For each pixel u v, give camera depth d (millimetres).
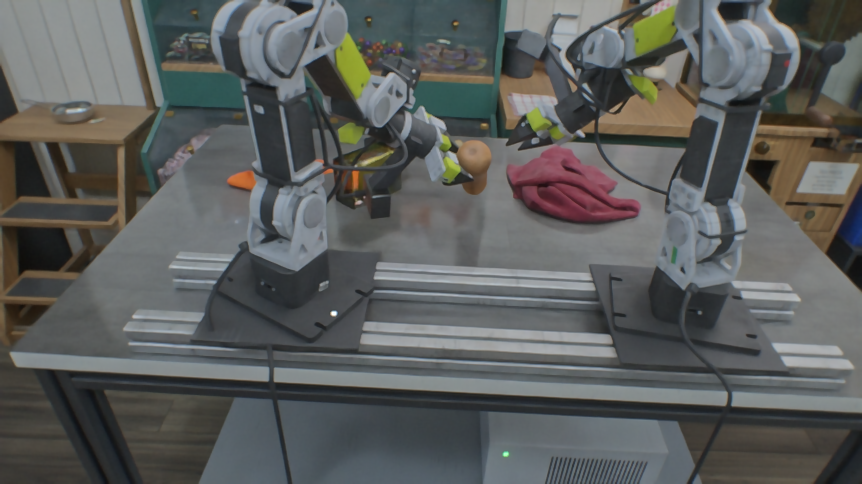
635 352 686
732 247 671
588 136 1567
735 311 746
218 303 730
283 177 653
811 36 1567
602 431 1257
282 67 558
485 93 1711
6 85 1943
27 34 1858
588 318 807
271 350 647
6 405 1737
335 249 926
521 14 1809
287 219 655
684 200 664
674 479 1354
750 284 823
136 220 975
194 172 1134
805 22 1550
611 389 704
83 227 1729
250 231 695
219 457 1354
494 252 937
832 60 1416
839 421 739
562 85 859
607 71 802
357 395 743
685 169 662
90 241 2233
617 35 735
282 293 702
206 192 1067
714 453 1699
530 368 704
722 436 1753
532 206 1053
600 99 810
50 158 2004
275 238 725
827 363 691
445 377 703
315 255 709
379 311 801
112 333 741
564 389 706
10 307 1810
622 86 803
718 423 652
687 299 670
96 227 1728
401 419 1472
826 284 899
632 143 1577
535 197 1051
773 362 681
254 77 553
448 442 1418
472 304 822
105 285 824
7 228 1784
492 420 1270
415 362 705
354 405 1504
